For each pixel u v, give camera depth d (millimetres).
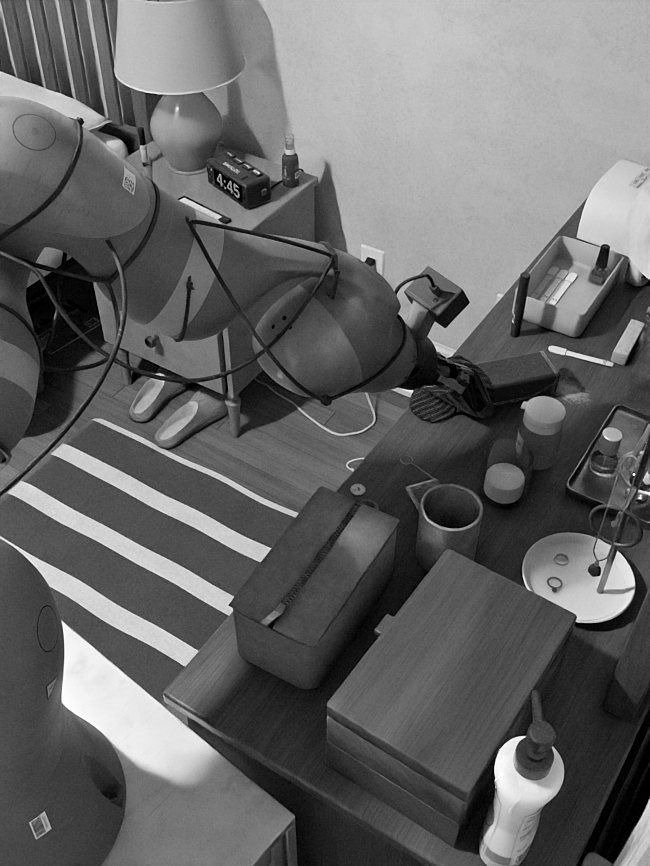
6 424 822
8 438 835
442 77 2044
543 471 1332
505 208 2156
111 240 903
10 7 2553
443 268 2362
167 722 1110
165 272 949
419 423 1400
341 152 2320
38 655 761
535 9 1840
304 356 1046
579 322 1514
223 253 980
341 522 1136
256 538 2313
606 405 1428
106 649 2091
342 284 1043
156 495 2411
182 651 2088
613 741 1044
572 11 1803
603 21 1782
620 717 1065
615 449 1283
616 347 1490
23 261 887
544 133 1990
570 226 1774
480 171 2134
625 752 1035
